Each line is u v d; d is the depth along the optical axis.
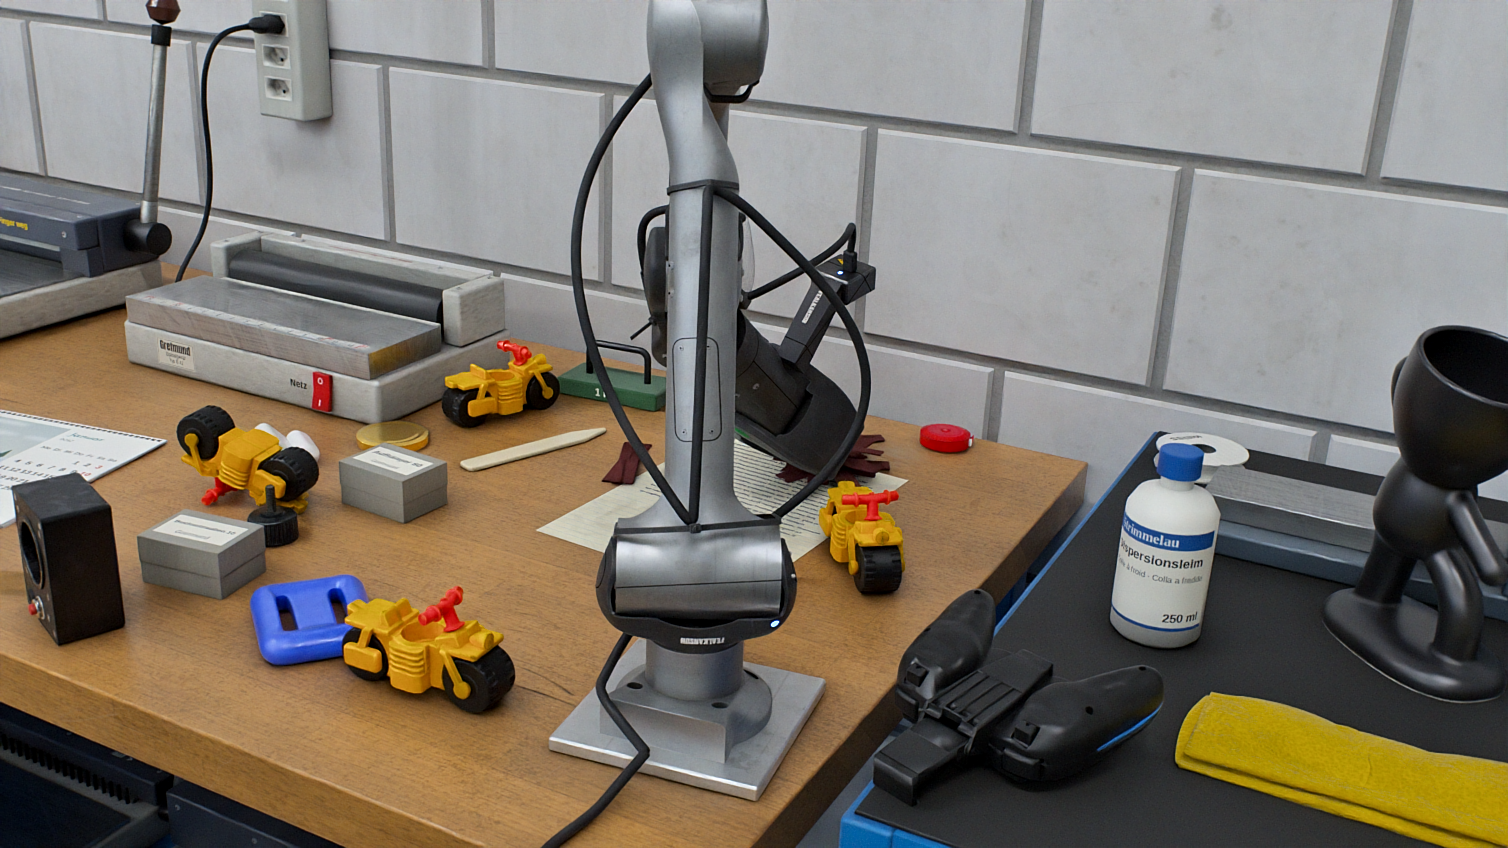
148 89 1.997
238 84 1.917
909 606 1.181
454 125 1.773
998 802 0.849
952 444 1.486
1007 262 1.495
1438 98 1.269
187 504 1.306
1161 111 1.381
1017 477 1.439
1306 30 1.302
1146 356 1.456
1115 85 1.393
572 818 0.906
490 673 0.999
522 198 1.757
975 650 0.919
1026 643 1.024
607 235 1.723
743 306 1.220
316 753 0.960
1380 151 1.309
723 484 0.957
